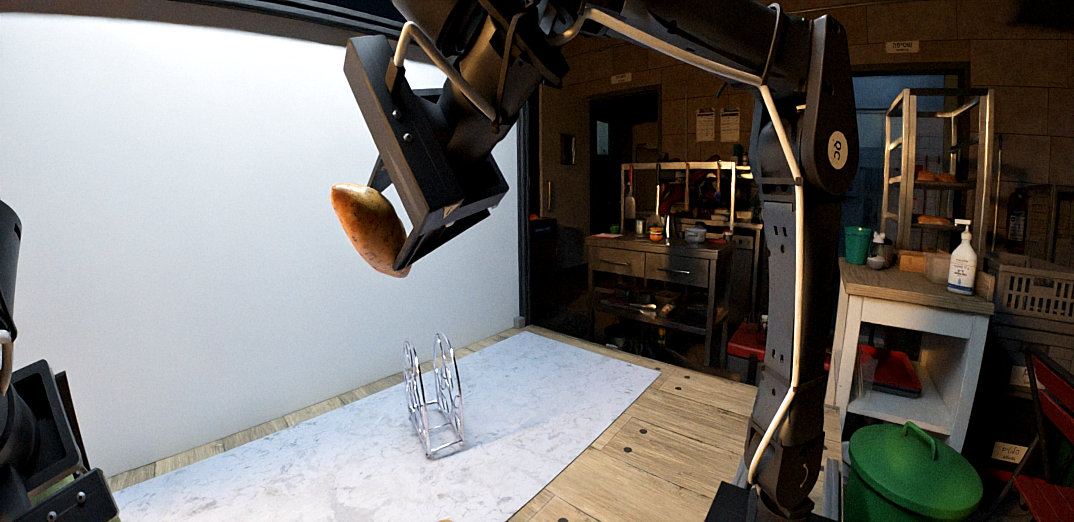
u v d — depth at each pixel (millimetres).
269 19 607
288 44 644
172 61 486
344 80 747
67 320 389
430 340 992
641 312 2366
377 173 322
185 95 511
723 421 692
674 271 2065
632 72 4361
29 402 157
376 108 223
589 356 1013
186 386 545
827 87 260
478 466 595
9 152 308
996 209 2111
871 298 971
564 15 241
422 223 224
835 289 4790
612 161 7083
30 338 345
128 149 449
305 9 641
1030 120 1878
